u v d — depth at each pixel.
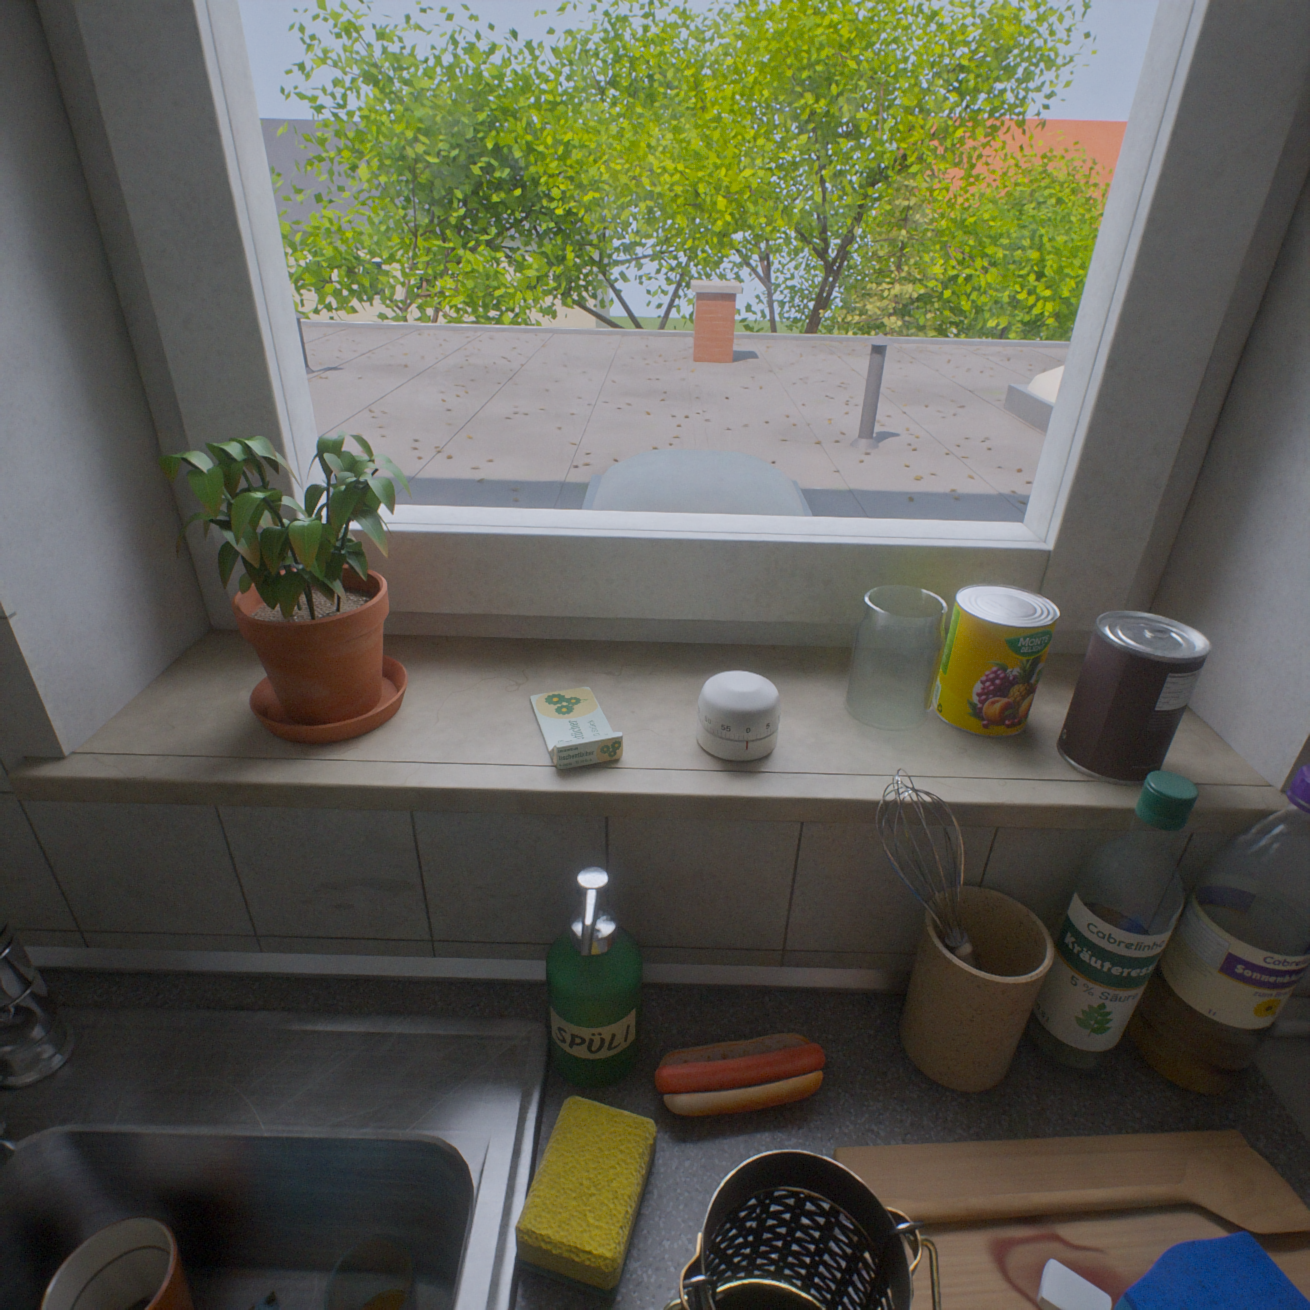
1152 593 0.737
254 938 0.675
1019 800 0.570
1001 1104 0.602
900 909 0.649
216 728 0.622
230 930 0.671
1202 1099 0.610
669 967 0.684
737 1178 0.368
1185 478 0.684
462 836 0.617
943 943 0.644
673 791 0.569
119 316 0.628
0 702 0.561
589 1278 0.480
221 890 0.648
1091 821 0.574
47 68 0.549
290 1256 0.632
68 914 0.664
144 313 0.630
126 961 0.682
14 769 0.572
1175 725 0.568
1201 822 0.573
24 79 0.530
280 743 0.607
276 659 0.579
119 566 0.636
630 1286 0.494
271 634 0.560
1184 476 0.683
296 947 0.680
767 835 0.613
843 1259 0.404
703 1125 0.583
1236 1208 0.519
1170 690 0.548
